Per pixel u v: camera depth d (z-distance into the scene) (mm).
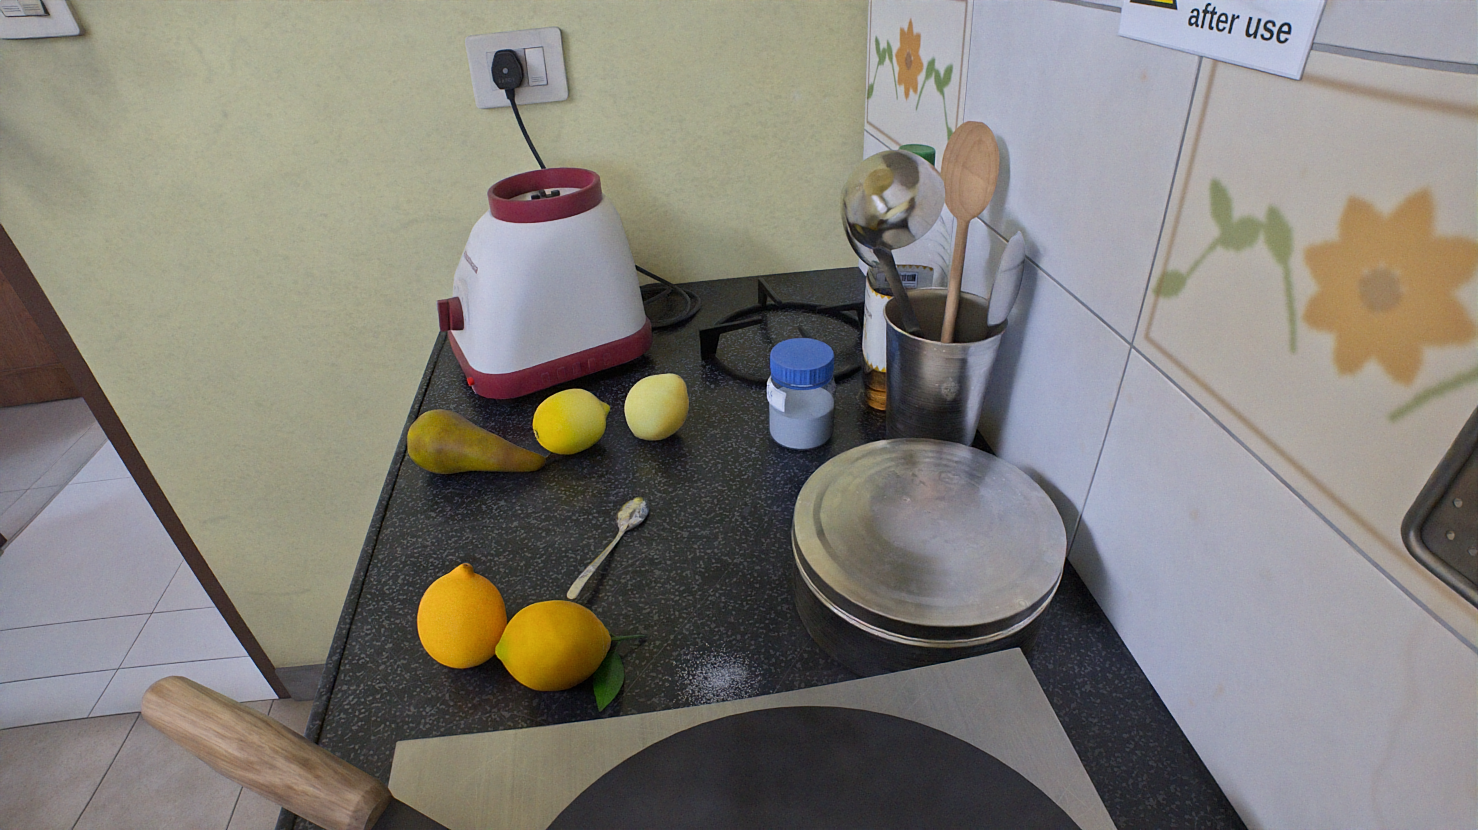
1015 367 636
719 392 805
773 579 579
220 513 1124
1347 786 319
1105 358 499
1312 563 333
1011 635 463
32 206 820
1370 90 274
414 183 901
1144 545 475
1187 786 413
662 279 986
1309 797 341
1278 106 320
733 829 294
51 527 1843
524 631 465
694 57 876
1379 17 266
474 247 772
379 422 1084
